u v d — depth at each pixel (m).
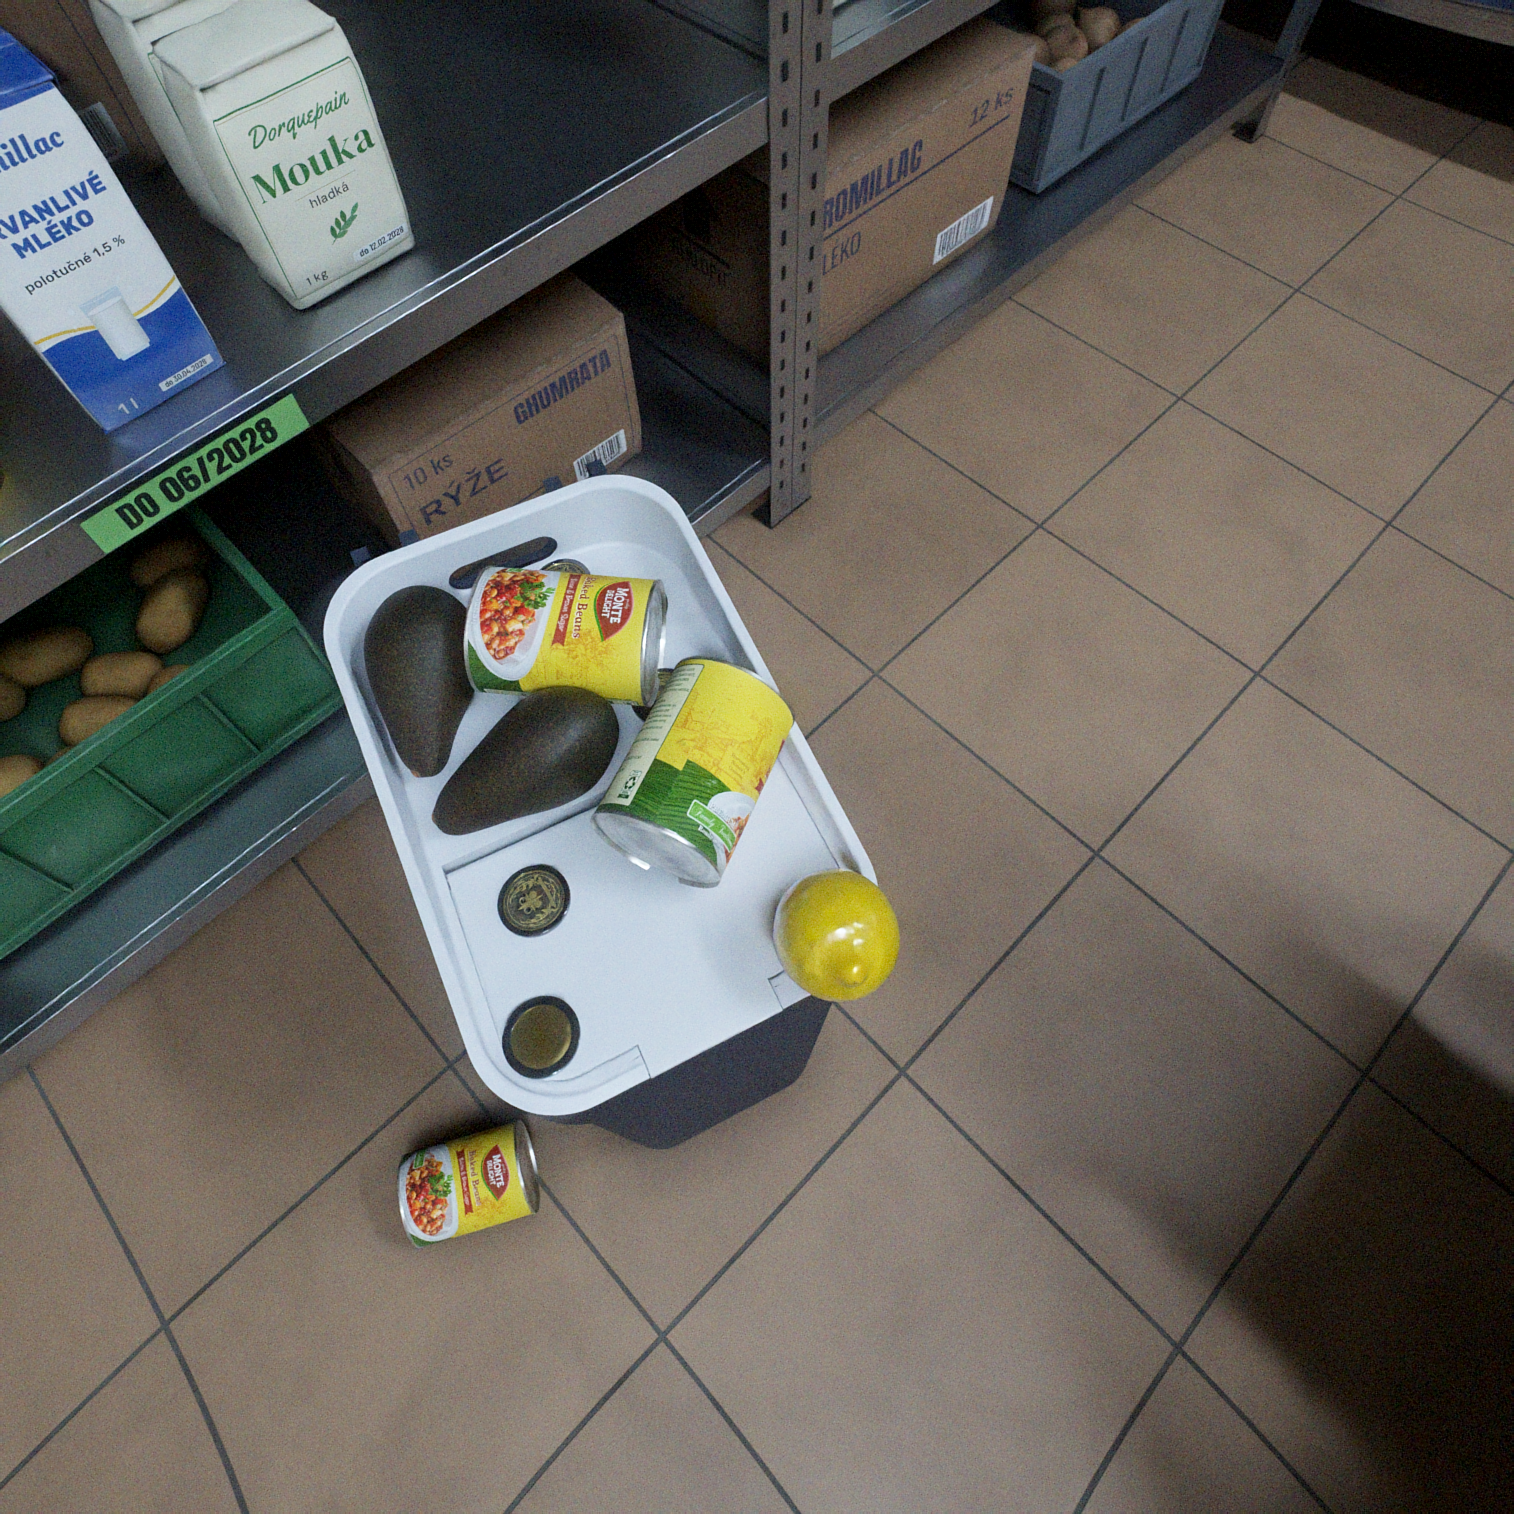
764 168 1.057
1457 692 1.129
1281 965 0.985
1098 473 1.307
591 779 0.558
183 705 0.880
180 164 0.690
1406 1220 0.873
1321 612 1.189
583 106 0.810
